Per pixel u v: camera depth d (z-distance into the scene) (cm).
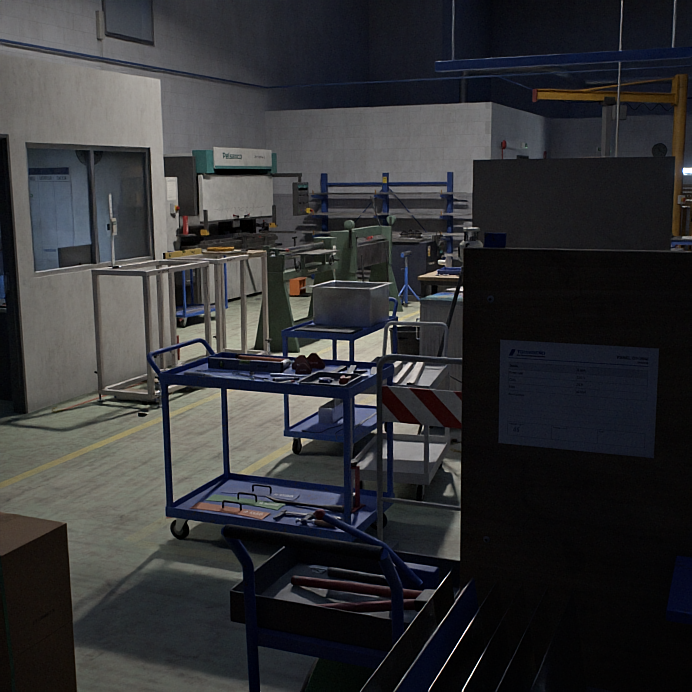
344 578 214.0
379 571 221.0
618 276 124.2
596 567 131.8
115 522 484.0
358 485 455.9
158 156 853.3
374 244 1172.6
